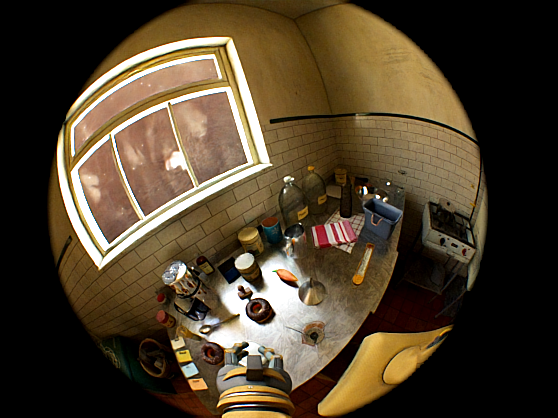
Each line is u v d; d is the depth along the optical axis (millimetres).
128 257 410
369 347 138
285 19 392
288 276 513
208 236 676
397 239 488
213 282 610
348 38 351
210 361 232
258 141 771
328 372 246
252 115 682
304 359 238
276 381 52
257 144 793
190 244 622
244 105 680
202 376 178
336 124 1095
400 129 623
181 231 581
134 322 391
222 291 555
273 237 735
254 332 365
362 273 439
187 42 255
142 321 439
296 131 855
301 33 559
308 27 451
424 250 738
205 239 669
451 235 264
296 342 303
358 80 646
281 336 335
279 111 735
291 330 348
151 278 501
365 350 141
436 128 306
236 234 781
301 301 438
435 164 457
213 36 298
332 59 650
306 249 620
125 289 386
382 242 521
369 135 896
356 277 430
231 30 318
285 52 590
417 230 798
